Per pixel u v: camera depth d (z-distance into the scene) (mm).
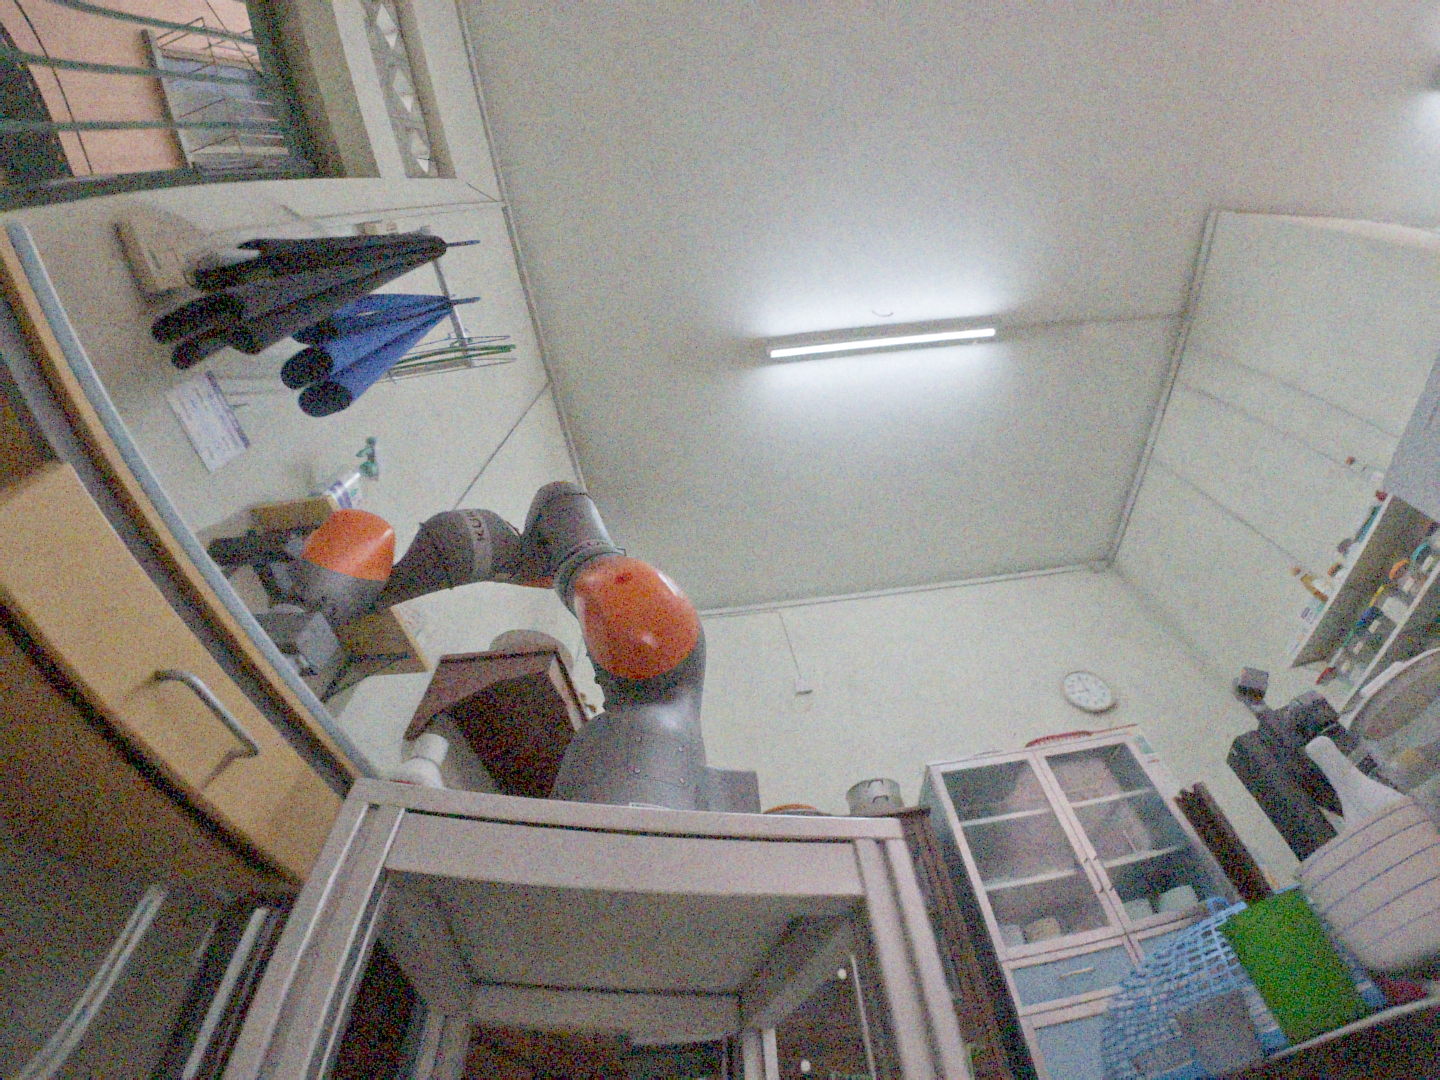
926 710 2883
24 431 315
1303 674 2214
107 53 2220
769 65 2108
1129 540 3458
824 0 1979
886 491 3309
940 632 3355
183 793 387
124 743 349
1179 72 2098
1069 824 1863
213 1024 623
